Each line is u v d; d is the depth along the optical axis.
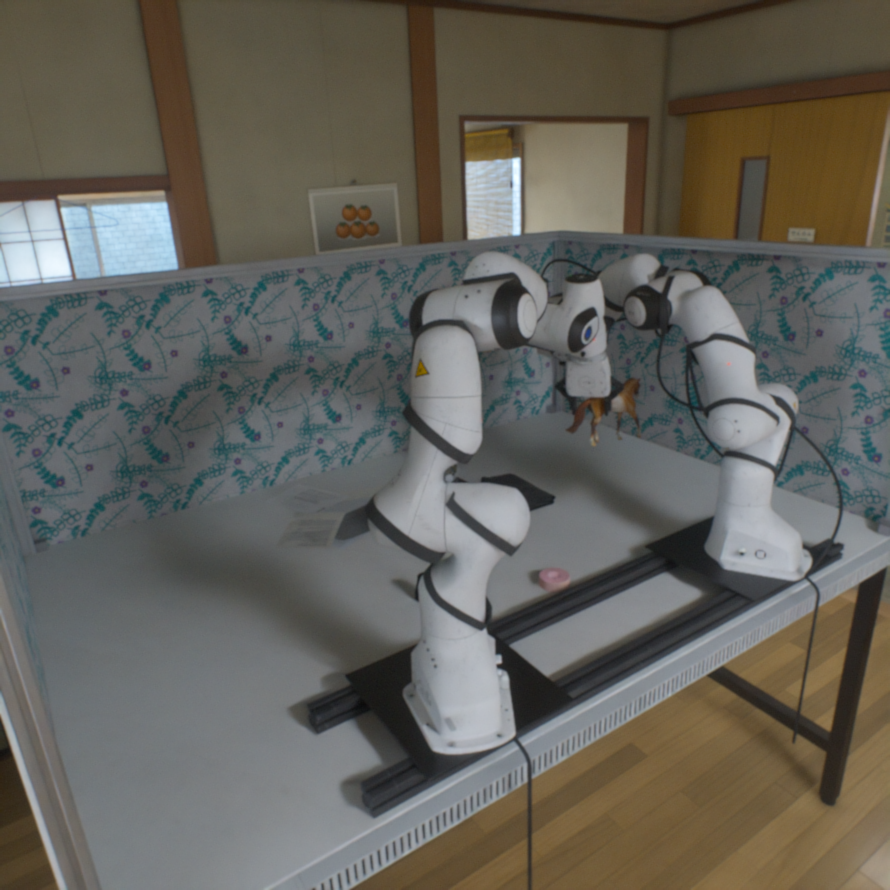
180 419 2.000
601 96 3.044
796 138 2.751
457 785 1.098
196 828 1.041
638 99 3.164
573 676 1.259
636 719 2.457
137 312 1.861
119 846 1.018
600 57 2.984
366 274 2.191
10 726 0.702
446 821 1.070
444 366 1.039
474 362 1.064
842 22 2.564
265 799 1.085
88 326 1.806
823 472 1.919
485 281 1.132
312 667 1.376
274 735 1.210
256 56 2.248
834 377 1.833
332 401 2.249
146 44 2.066
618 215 3.638
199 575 1.721
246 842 1.015
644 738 2.374
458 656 1.140
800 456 1.966
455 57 2.616
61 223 5.180
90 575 1.743
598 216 3.753
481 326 1.086
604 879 1.908
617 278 1.668
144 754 1.182
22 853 2.061
